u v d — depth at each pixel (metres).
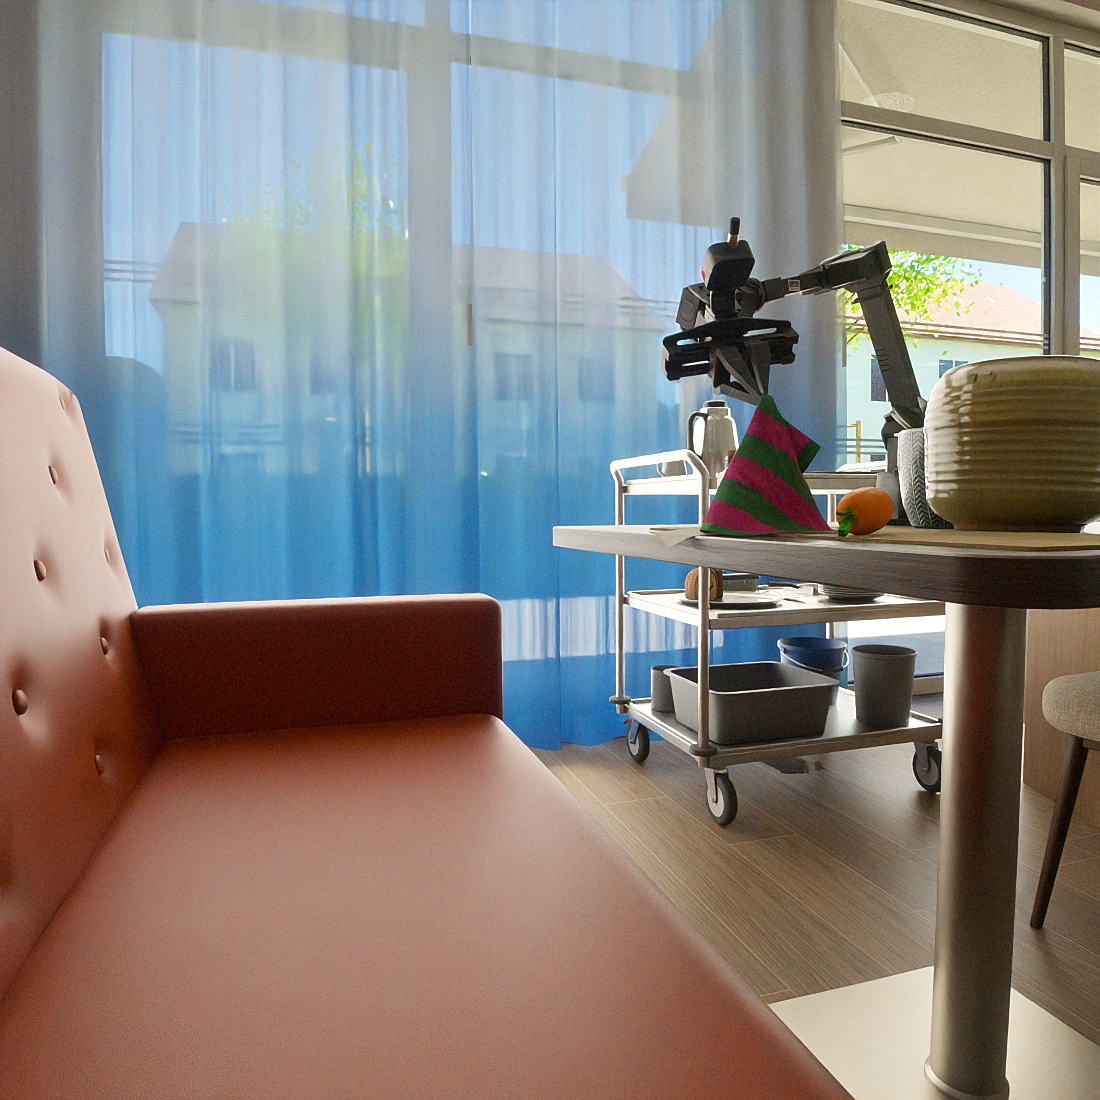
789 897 1.525
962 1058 0.961
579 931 0.594
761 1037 0.471
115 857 0.722
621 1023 0.485
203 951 0.565
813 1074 0.441
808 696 1.991
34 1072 0.436
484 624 1.273
